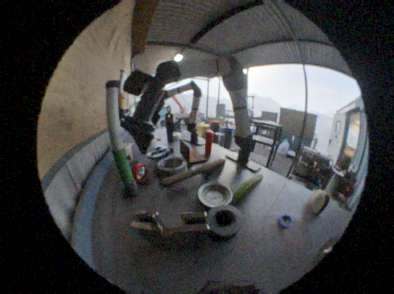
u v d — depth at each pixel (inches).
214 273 2.59
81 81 3.20
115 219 5.24
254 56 51.03
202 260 3.71
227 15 13.42
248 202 9.19
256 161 75.91
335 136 46.99
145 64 58.54
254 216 7.32
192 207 8.75
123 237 3.95
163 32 25.77
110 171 11.96
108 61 7.82
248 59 59.02
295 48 20.46
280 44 24.67
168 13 12.32
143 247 3.86
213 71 10.04
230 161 18.64
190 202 9.37
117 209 6.40
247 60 60.48
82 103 4.66
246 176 13.95
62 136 2.06
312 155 33.36
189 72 9.01
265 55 44.82
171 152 19.05
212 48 48.64
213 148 25.06
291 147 111.51
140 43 18.99
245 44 38.00
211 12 14.07
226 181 12.95
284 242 3.59
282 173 68.52
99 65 5.59
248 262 3.06
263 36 24.06
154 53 46.12
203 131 131.68
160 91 8.92
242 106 13.23
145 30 12.72
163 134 37.60
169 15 13.73
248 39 31.73
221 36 33.03
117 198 7.72
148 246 4.10
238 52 48.15
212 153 22.03
